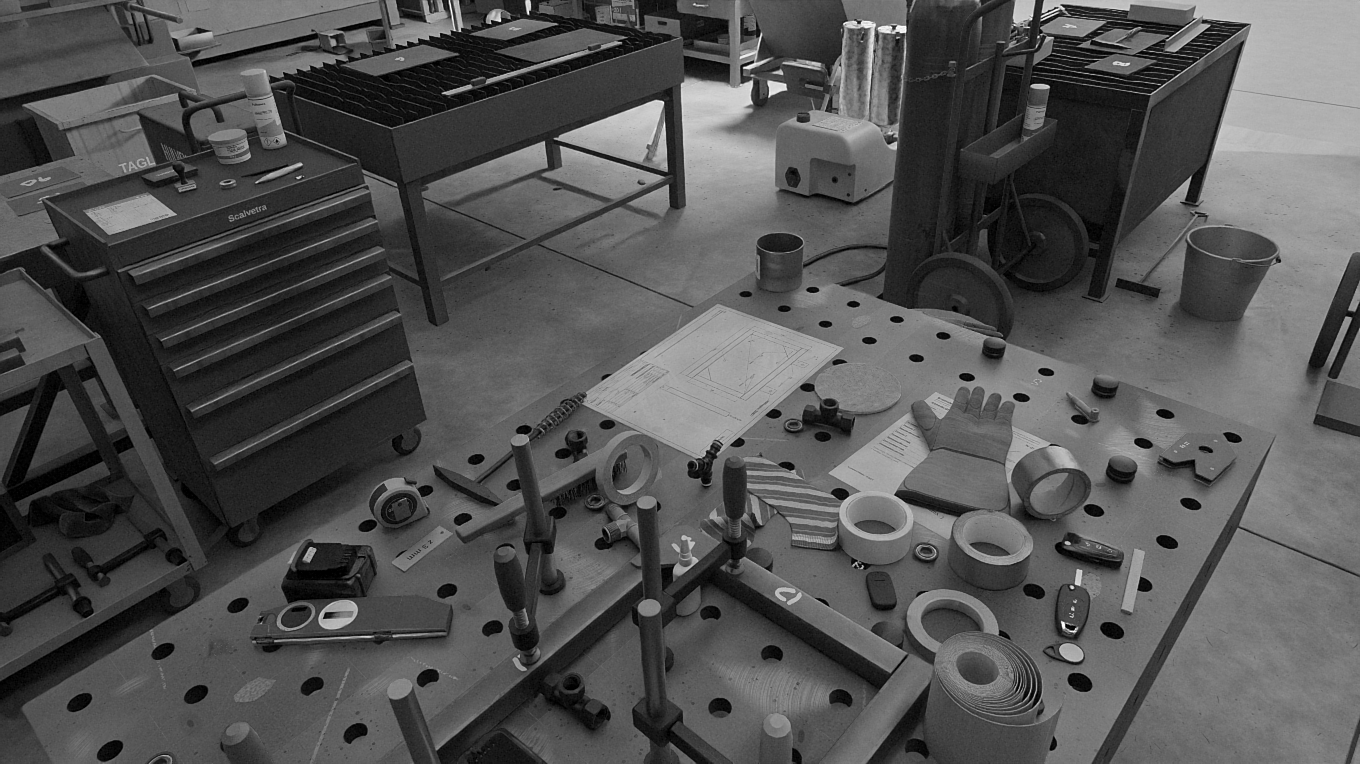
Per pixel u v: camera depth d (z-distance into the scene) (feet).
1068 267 11.147
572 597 3.914
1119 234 10.932
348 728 3.421
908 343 5.513
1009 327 9.712
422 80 11.661
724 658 3.607
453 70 11.773
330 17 24.899
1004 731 2.899
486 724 3.337
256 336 7.298
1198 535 4.054
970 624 3.693
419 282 11.425
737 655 3.616
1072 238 10.965
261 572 4.126
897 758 3.209
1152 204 11.759
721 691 3.477
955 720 2.996
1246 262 10.197
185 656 3.739
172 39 16.340
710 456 4.413
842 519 4.030
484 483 4.583
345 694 3.545
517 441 3.465
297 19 24.255
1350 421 9.040
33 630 6.995
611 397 5.168
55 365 6.162
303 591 3.879
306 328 7.738
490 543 4.217
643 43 12.753
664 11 21.733
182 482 8.694
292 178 7.432
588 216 12.939
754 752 3.254
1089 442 4.638
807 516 4.260
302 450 8.134
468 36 13.504
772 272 6.070
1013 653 3.130
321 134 11.265
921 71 9.393
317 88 11.625
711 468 4.421
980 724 2.921
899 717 3.202
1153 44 11.501
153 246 6.632
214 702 3.541
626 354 5.554
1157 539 4.077
